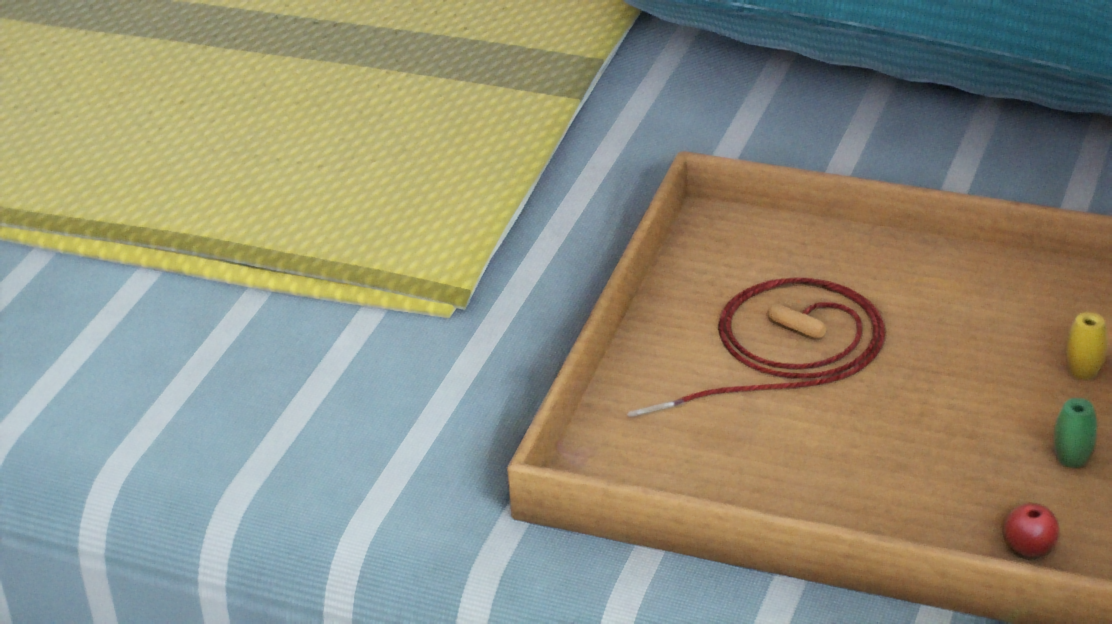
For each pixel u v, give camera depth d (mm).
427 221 1073
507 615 882
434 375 994
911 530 889
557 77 1177
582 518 899
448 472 940
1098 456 920
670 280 1034
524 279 1050
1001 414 945
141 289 1057
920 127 1141
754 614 864
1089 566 868
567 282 1046
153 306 1046
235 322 1033
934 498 904
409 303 1030
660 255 1050
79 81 1200
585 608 876
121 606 958
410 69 1194
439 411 973
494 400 977
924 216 1049
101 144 1145
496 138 1131
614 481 886
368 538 911
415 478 938
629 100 1175
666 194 1051
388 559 903
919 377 967
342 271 1043
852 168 1113
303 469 946
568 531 907
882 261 1038
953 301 1010
